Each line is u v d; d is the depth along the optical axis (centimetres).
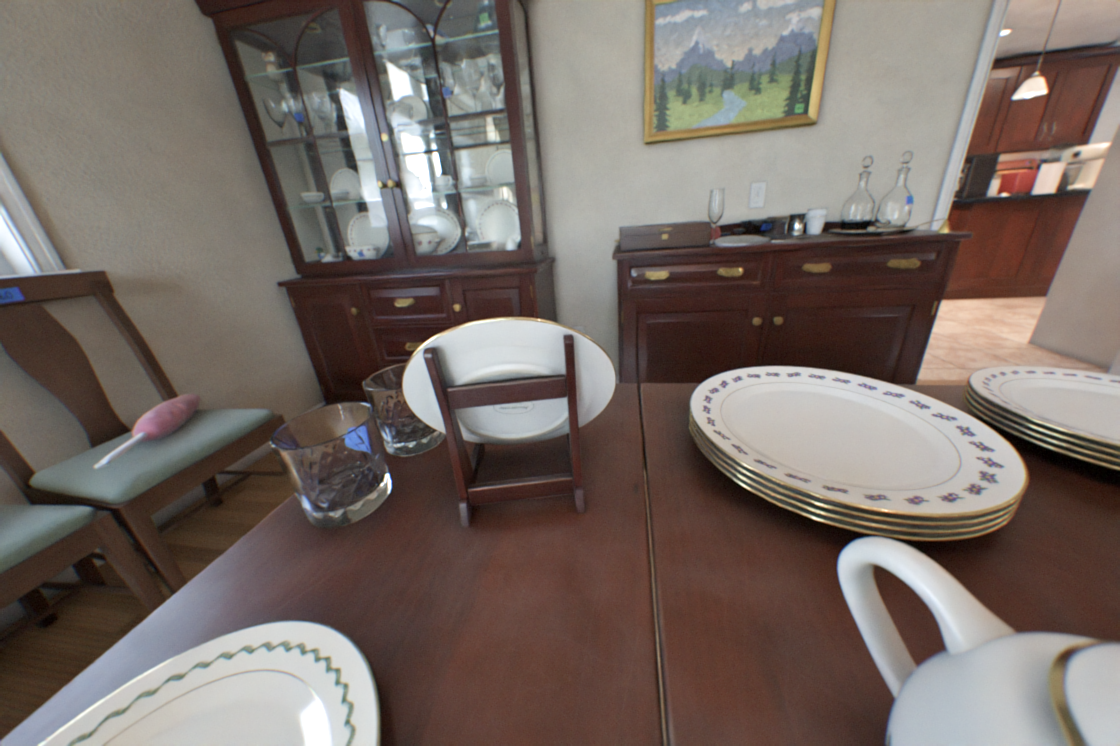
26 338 103.0
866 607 18.5
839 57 151.4
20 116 110.3
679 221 184.5
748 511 31.7
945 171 159.0
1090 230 207.7
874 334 147.4
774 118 160.9
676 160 174.9
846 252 138.3
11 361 108.4
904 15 143.6
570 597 25.7
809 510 28.1
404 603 26.2
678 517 31.7
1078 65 418.2
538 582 27.0
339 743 18.2
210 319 160.3
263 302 183.7
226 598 27.7
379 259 180.4
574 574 27.4
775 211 175.8
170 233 146.4
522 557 29.1
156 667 21.7
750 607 24.1
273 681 21.3
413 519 33.9
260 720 19.9
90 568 113.0
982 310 312.6
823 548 27.8
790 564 26.8
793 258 142.5
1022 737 10.4
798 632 22.5
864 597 18.6
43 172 114.6
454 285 170.2
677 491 34.6
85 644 100.2
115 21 131.1
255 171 180.2
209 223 160.2
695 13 152.8
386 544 31.4
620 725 19.1
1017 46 401.0
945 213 164.4
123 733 19.4
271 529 34.0
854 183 166.4
